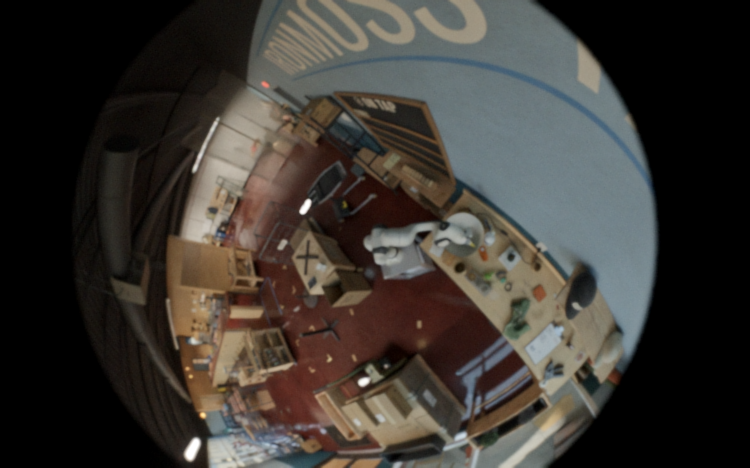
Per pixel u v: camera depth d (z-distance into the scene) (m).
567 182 0.314
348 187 3.426
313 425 2.603
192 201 6.796
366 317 2.603
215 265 4.187
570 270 0.571
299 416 2.899
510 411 0.702
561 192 0.374
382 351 2.316
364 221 3.020
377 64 0.566
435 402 1.361
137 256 0.905
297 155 5.156
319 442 2.364
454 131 0.717
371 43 0.426
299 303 3.552
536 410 0.512
